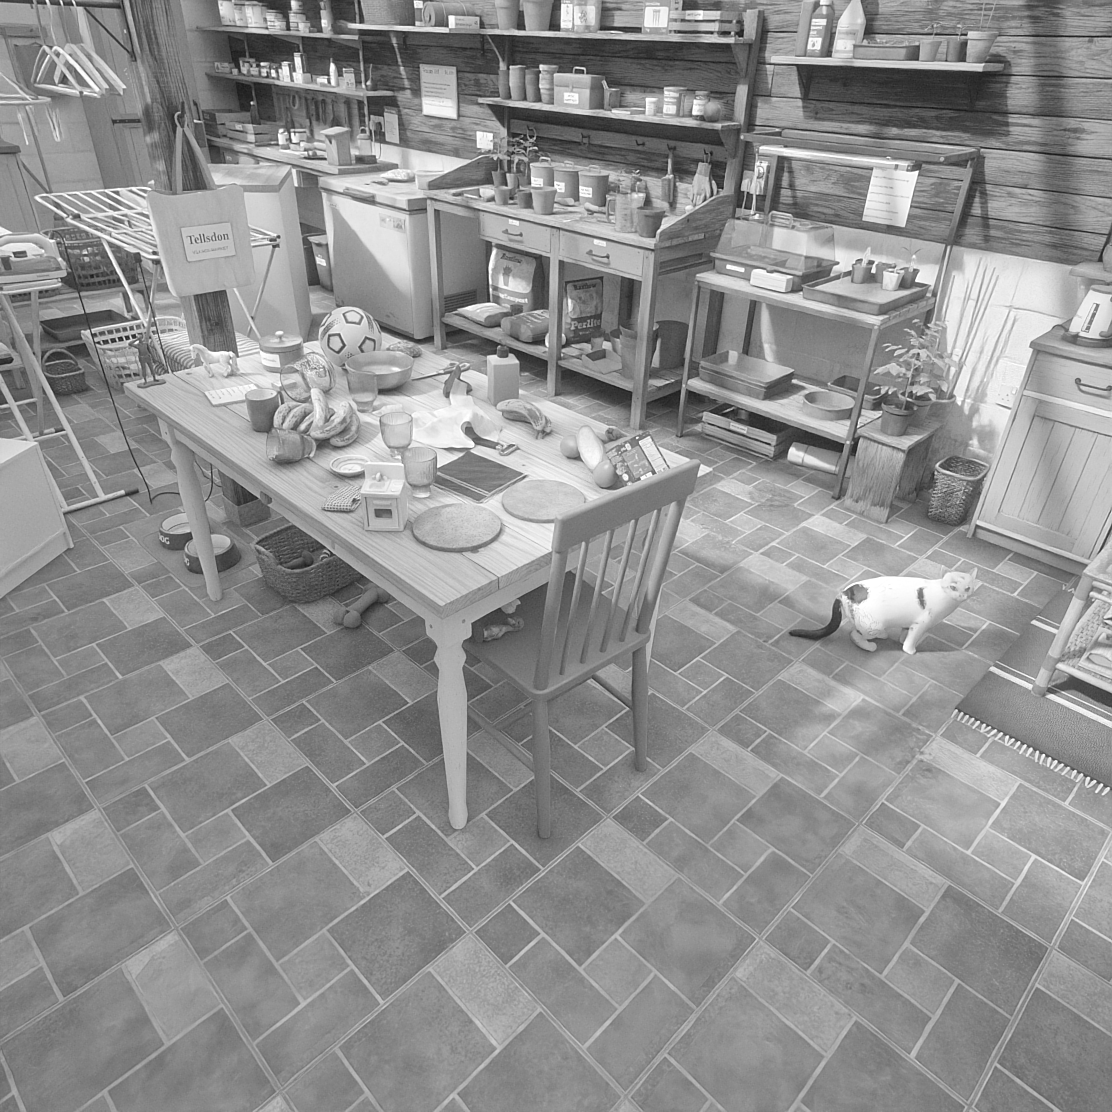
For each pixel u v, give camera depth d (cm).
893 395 373.9
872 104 337.3
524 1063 157.1
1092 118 293.4
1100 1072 159.6
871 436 325.2
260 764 218.2
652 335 387.3
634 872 193.2
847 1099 153.8
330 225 532.4
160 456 370.5
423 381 249.7
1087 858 200.9
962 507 331.4
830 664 259.8
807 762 224.2
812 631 269.6
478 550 169.1
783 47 353.8
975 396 348.9
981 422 350.9
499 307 486.6
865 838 203.5
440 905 184.6
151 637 261.8
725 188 389.7
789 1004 168.2
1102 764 226.4
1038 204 308.6
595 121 436.4
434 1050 158.7
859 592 257.5
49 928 178.0
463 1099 151.7
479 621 199.6
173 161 250.5
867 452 331.0
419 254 486.2
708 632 272.0
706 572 302.7
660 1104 151.9
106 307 557.1
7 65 572.4
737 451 392.7
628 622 190.5
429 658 256.7
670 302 443.5
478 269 521.7
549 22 424.1
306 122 616.2
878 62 312.3
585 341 463.2
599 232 380.2
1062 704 246.4
